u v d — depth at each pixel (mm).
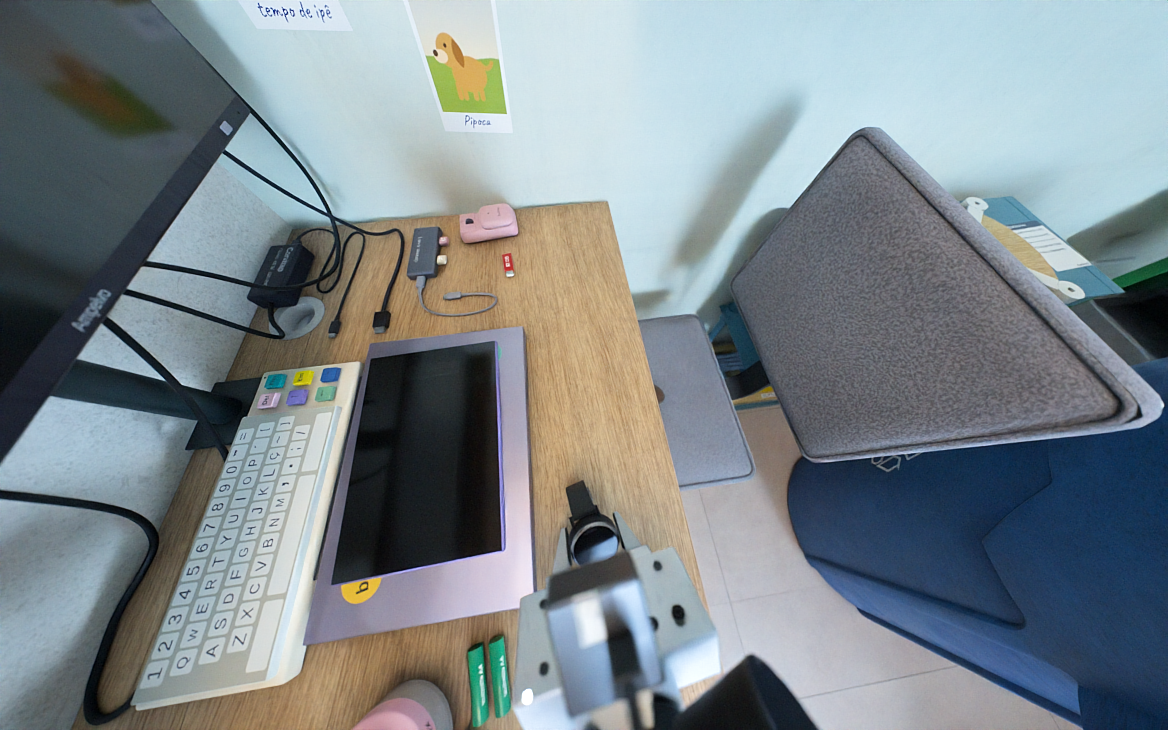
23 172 167
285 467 311
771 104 443
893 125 498
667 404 655
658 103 422
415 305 439
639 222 613
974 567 488
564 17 332
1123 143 598
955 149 557
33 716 234
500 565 280
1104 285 528
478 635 274
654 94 411
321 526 297
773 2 344
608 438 354
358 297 446
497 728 247
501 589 272
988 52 420
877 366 348
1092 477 377
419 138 420
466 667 264
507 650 269
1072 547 379
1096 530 363
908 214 317
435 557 275
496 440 323
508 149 450
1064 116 526
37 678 238
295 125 388
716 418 642
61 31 187
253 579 268
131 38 219
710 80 405
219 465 339
